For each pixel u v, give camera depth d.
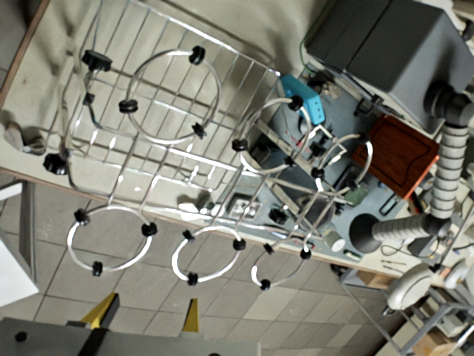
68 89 0.608
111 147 0.663
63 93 0.545
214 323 2.485
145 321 2.182
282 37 0.731
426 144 0.843
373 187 1.112
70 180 0.362
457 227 1.408
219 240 2.086
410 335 3.824
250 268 2.333
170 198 0.816
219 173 0.839
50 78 0.585
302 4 0.711
